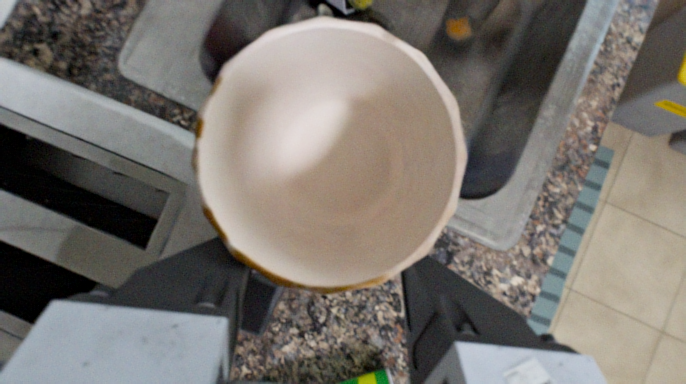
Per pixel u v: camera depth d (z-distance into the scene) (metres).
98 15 0.402
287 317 0.367
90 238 0.186
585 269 1.245
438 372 0.107
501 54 0.554
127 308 0.089
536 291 0.366
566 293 1.238
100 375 0.077
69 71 0.396
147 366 0.080
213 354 0.085
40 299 0.209
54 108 0.194
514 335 0.109
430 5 0.566
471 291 0.130
